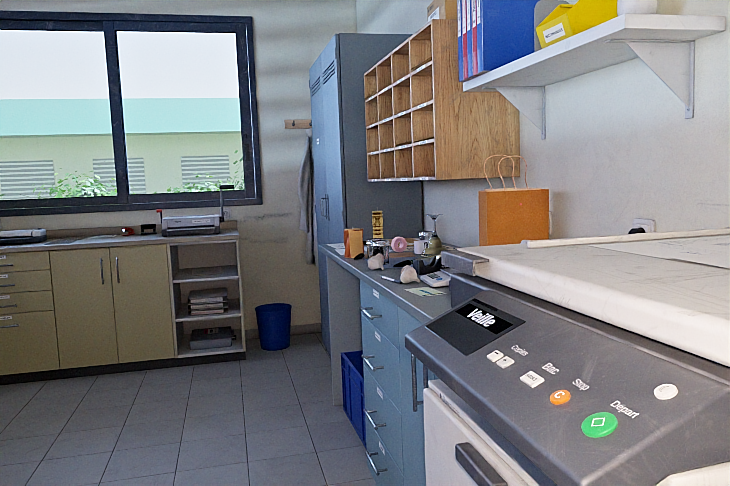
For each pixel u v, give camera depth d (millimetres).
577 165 1848
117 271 3770
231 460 2630
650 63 1352
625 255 836
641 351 545
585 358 569
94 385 3710
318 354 4186
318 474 2474
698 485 445
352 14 4604
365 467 2518
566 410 507
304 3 4513
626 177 1626
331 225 3585
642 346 553
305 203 4524
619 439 445
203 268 4422
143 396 3479
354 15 4608
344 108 3156
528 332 673
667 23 1242
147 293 3866
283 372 3819
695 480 444
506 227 1899
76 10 4162
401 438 1822
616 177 1667
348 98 3156
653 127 1512
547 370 579
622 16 1224
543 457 472
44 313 3735
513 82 1888
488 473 734
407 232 3302
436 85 2102
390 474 1987
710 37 1320
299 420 3042
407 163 2647
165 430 2981
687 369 492
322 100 3624
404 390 1755
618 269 721
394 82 2599
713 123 1327
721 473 449
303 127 4583
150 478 2495
